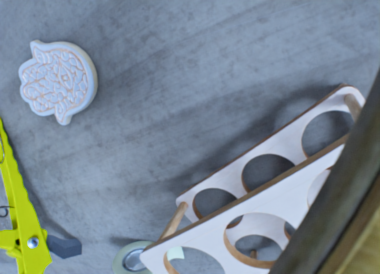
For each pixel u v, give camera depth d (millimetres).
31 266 271
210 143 221
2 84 282
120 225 300
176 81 210
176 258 291
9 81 276
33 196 344
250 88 193
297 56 173
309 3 158
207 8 181
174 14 190
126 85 226
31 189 339
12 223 288
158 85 216
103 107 243
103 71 229
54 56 229
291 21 166
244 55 185
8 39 253
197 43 193
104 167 272
